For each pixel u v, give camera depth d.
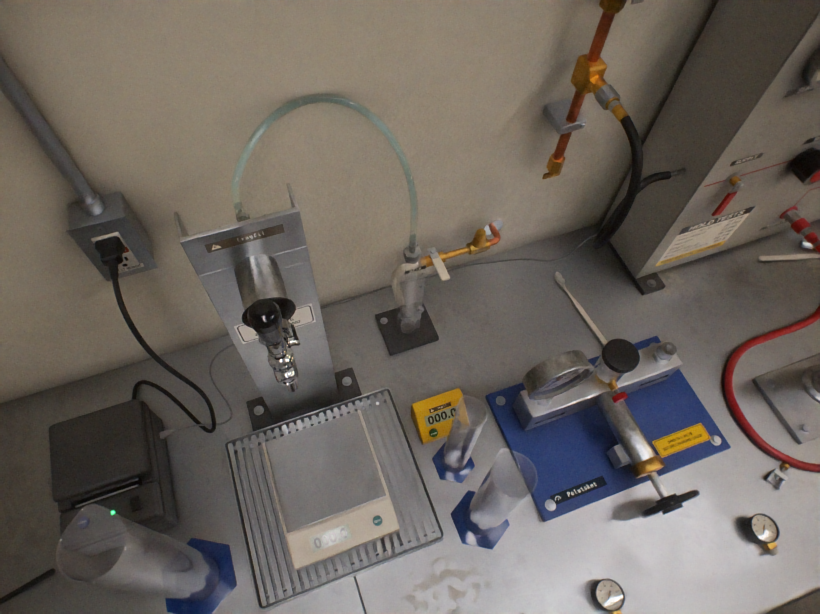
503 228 1.127
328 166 0.819
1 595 0.874
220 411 1.023
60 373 1.015
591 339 1.102
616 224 0.813
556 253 1.204
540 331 1.110
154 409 1.024
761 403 1.040
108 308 0.912
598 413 1.013
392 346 1.078
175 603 0.863
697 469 0.979
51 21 0.538
